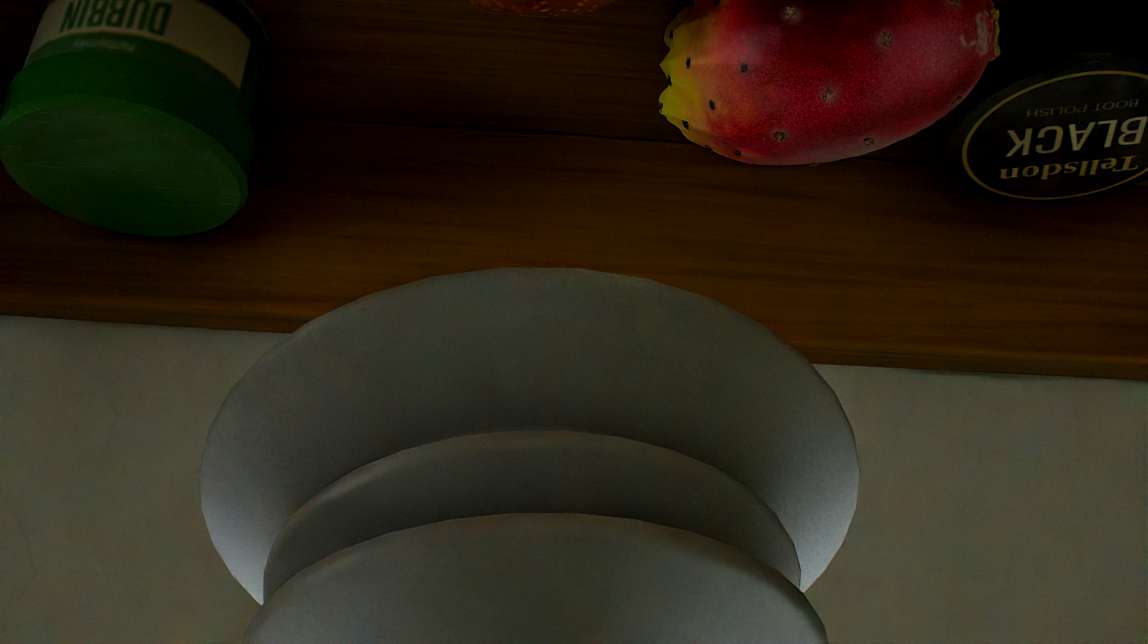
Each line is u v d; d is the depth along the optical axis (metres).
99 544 0.291
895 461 0.322
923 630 0.300
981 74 0.246
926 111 0.241
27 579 0.284
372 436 0.059
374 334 0.057
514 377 0.057
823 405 0.063
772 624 0.055
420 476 0.055
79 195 0.286
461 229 0.321
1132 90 0.263
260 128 0.331
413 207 0.323
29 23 0.289
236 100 0.275
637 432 0.059
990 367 0.327
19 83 0.252
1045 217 0.341
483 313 0.056
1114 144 0.287
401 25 0.292
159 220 0.299
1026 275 0.331
